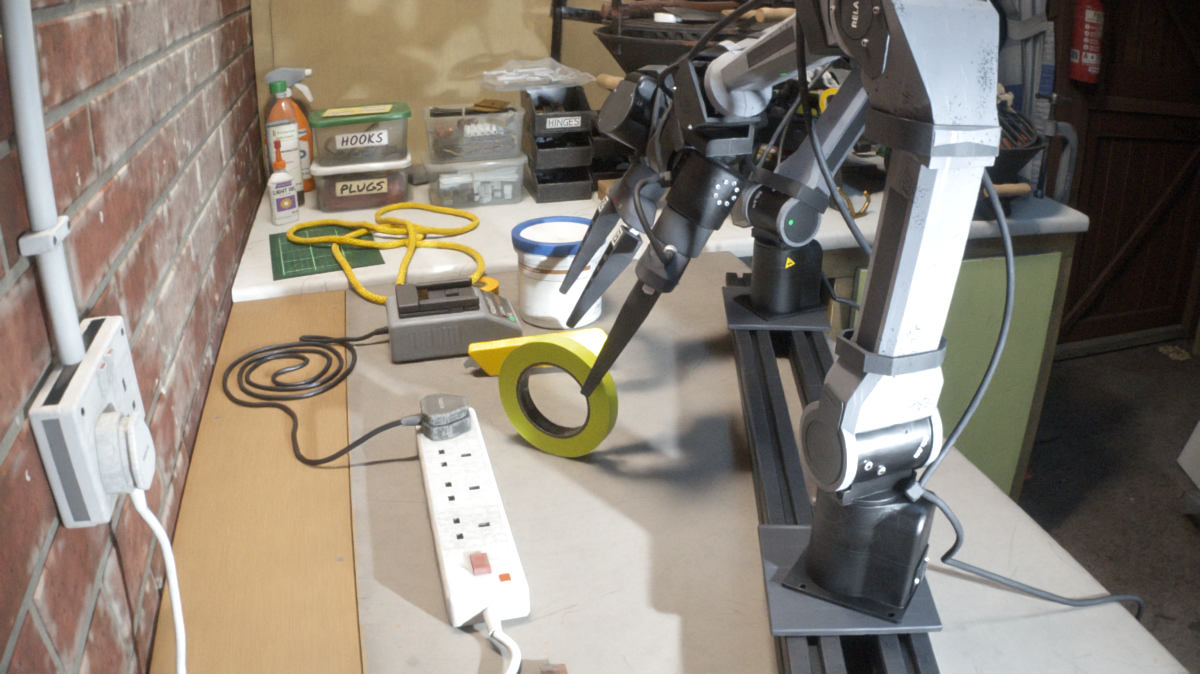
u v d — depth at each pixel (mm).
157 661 613
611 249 966
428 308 1080
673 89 758
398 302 1079
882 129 484
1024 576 711
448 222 1550
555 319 1170
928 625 602
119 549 603
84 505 488
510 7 1800
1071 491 2436
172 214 921
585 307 982
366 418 967
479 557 701
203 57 1138
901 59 457
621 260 946
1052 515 2334
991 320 1697
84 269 596
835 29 503
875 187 1786
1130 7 2733
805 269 1101
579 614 689
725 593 711
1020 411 1830
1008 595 691
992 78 470
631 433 942
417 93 1824
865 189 1769
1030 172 2865
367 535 777
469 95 1856
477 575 684
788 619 616
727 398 1011
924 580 648
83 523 492
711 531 788
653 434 940
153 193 834
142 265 776
